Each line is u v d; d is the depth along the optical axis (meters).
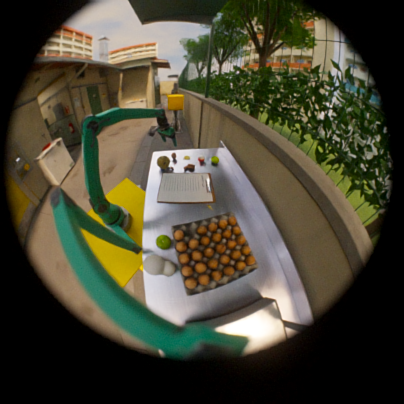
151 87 4.353
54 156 1.065
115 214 0.408
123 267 0.309
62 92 1.252
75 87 1.598
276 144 0.400
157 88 5.392
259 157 0.536
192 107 2.358
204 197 0.571
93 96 2.725
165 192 0.576
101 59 2.186
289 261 0.242
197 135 1.934
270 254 0.327
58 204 0.072
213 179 0.683
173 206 0.520
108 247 0.362
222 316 0.138
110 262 0.305
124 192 0.660
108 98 3.783
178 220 0.465
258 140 0.517
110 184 1.546
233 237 0.379
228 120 0.830
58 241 0.500
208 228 0.409
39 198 0.688
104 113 0.256
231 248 0.340
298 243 0.260
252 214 0.499
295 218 0.304
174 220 0.463
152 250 0.342
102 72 2.619
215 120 1.104
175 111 2.822
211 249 0.325
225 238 0.380
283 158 0.369
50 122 1.496
